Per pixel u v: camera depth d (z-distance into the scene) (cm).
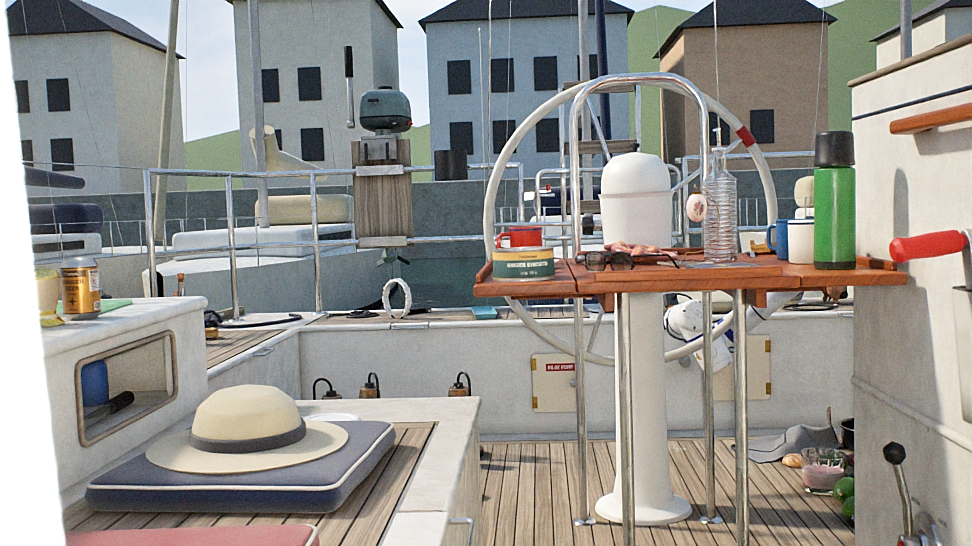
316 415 181.6
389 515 129.5
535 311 364.9
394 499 136.5
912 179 166.7
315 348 347.6
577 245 240.0
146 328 179.9
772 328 336.9
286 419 146.2
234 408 143.6
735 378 173.9
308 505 129.8
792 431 308.7
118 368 211.0
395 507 134.3
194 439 144.7
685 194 375.3
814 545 224.3
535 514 253.8
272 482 131.6
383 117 386.4
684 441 324.6
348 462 140.5
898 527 178.5
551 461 305.4
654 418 247.1
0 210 18.0
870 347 190.8
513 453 317.0
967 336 130.1
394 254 395.9
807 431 310.7
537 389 342.8
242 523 128.2
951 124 150.4
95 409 191.9
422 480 145.5
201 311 209.2
